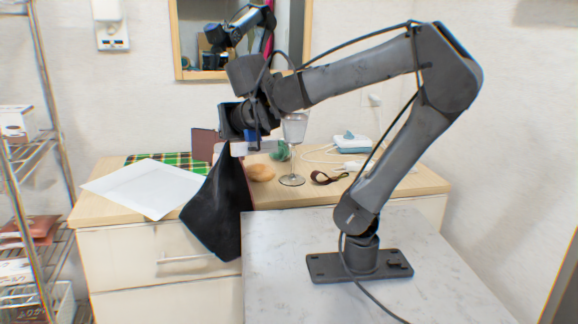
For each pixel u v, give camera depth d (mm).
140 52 1041
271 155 1109
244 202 882
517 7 800
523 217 824
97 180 974
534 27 763
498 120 874
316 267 680
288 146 1096
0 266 903
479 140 938
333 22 1131
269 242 763
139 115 1109
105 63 1032
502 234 886
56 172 1119
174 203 876
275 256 722
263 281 657
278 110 648
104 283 875
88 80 1039
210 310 980
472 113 955
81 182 1148
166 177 993
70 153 1106
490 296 637
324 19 1121
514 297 863
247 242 761
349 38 1162
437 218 1036
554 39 723
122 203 868
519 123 817
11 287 1157
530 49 777
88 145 1109
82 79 1034
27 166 1092
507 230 871
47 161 1100
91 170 1141
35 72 1001
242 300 991
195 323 986
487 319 590
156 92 1094
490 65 885
